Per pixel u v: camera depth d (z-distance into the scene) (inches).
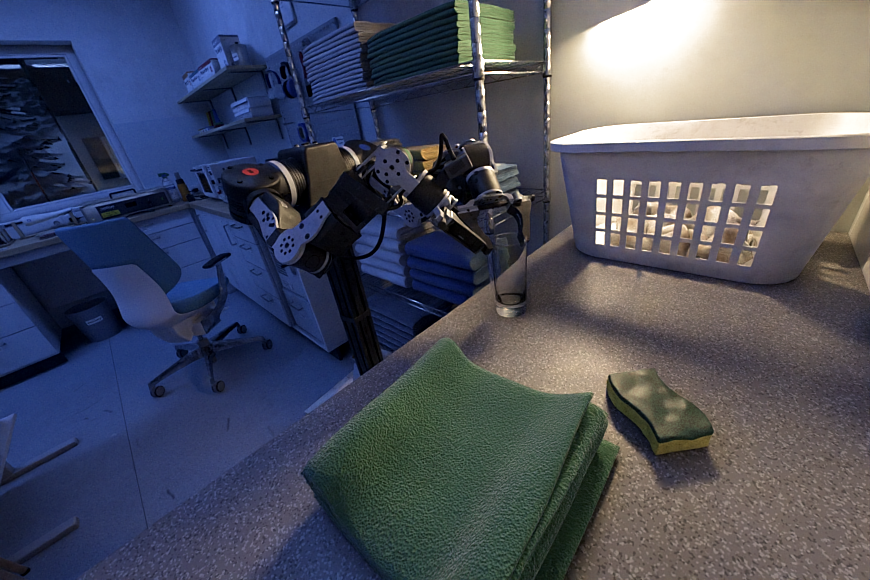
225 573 12.16
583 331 22.30
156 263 63.88
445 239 54.16
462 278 49.04
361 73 43.38
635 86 35.91
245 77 91.56
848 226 29.50
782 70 28.20
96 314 102.55
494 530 10.13
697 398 16.34
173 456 60.85
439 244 52.49
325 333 75.50
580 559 11.23
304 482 15.17
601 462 13.77
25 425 73.45
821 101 27.45
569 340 21.68
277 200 23.19
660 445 13.70
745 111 30.93
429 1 47.50
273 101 90.00
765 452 13.48
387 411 14.20
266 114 87.44
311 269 22.43
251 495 14.88
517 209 24.14
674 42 32.17
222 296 75.31
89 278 110.02
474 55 30.75
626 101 37.09
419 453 13.94
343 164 30.11
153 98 112.14
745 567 10.34
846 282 23.00
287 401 70.36
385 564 10.66
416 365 16.98
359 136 70.44
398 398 14.93
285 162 26.93
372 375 21.21
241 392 74.71
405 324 62.52
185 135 121.26
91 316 101.60
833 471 12.42
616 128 36.12
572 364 19.71
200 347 81.68
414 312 63.90
